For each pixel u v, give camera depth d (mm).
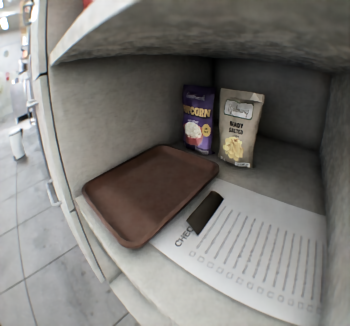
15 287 344
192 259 221
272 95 582
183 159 472
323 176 363
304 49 152
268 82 579
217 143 578
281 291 162
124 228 268
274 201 315
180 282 195
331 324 82
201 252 231
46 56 242
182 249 236
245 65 617
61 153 288
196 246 241
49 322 310
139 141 460
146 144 483
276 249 220
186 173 419
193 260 220
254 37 149
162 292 182
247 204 315
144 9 78
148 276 200
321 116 478
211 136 494
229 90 432
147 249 239
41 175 1111
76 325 346
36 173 1128
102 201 322
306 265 183
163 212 306
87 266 567
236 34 147
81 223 347
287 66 516
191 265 213
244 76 633
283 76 536
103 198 330
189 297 176
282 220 269
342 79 270
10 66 4275
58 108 267
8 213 676
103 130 364
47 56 225
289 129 571
